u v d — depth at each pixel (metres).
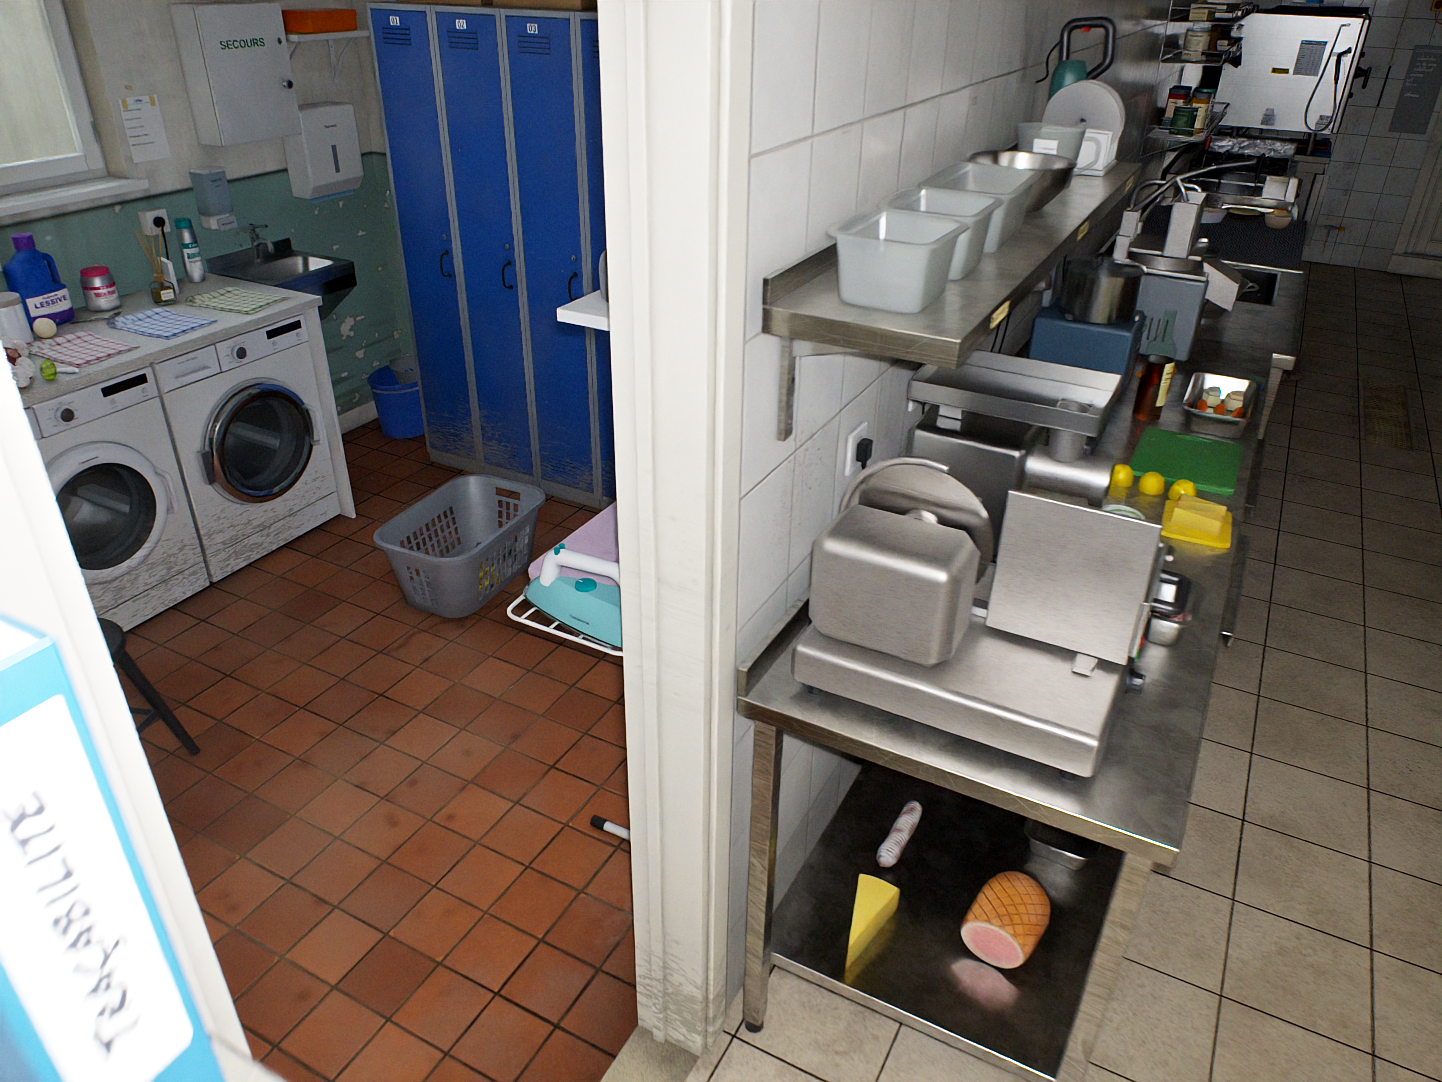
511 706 3.061
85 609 0.660
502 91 3.490
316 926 2.363
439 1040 2.122
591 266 3.633
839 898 2.188
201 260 3.711
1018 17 2.277
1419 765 2.900
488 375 4.099
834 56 1.468
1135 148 4.464
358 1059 2.082
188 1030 0.396
